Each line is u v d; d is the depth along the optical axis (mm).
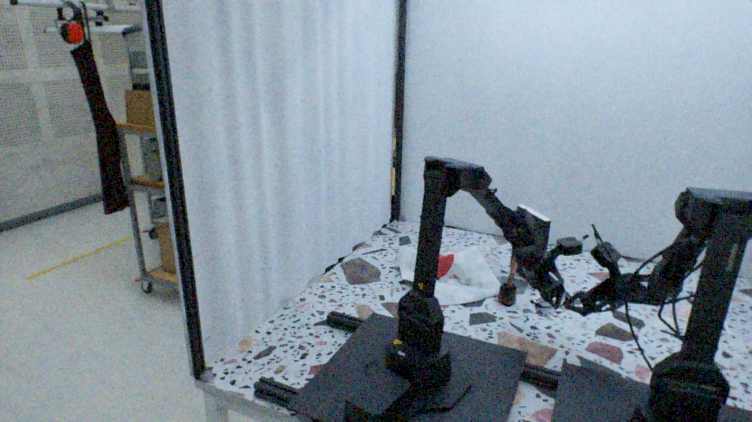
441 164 907
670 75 1475
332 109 1441
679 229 1584
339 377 1022
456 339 1153
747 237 693
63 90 4432
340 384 1002
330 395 971
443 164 903
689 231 810
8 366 2499
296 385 1052
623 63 1512
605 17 1495
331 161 1487
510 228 1063
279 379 1070
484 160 1785
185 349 2647
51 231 4175
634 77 1513
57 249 3835
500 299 1373
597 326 1277
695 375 771
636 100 1531
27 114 4196
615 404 955
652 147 1552
